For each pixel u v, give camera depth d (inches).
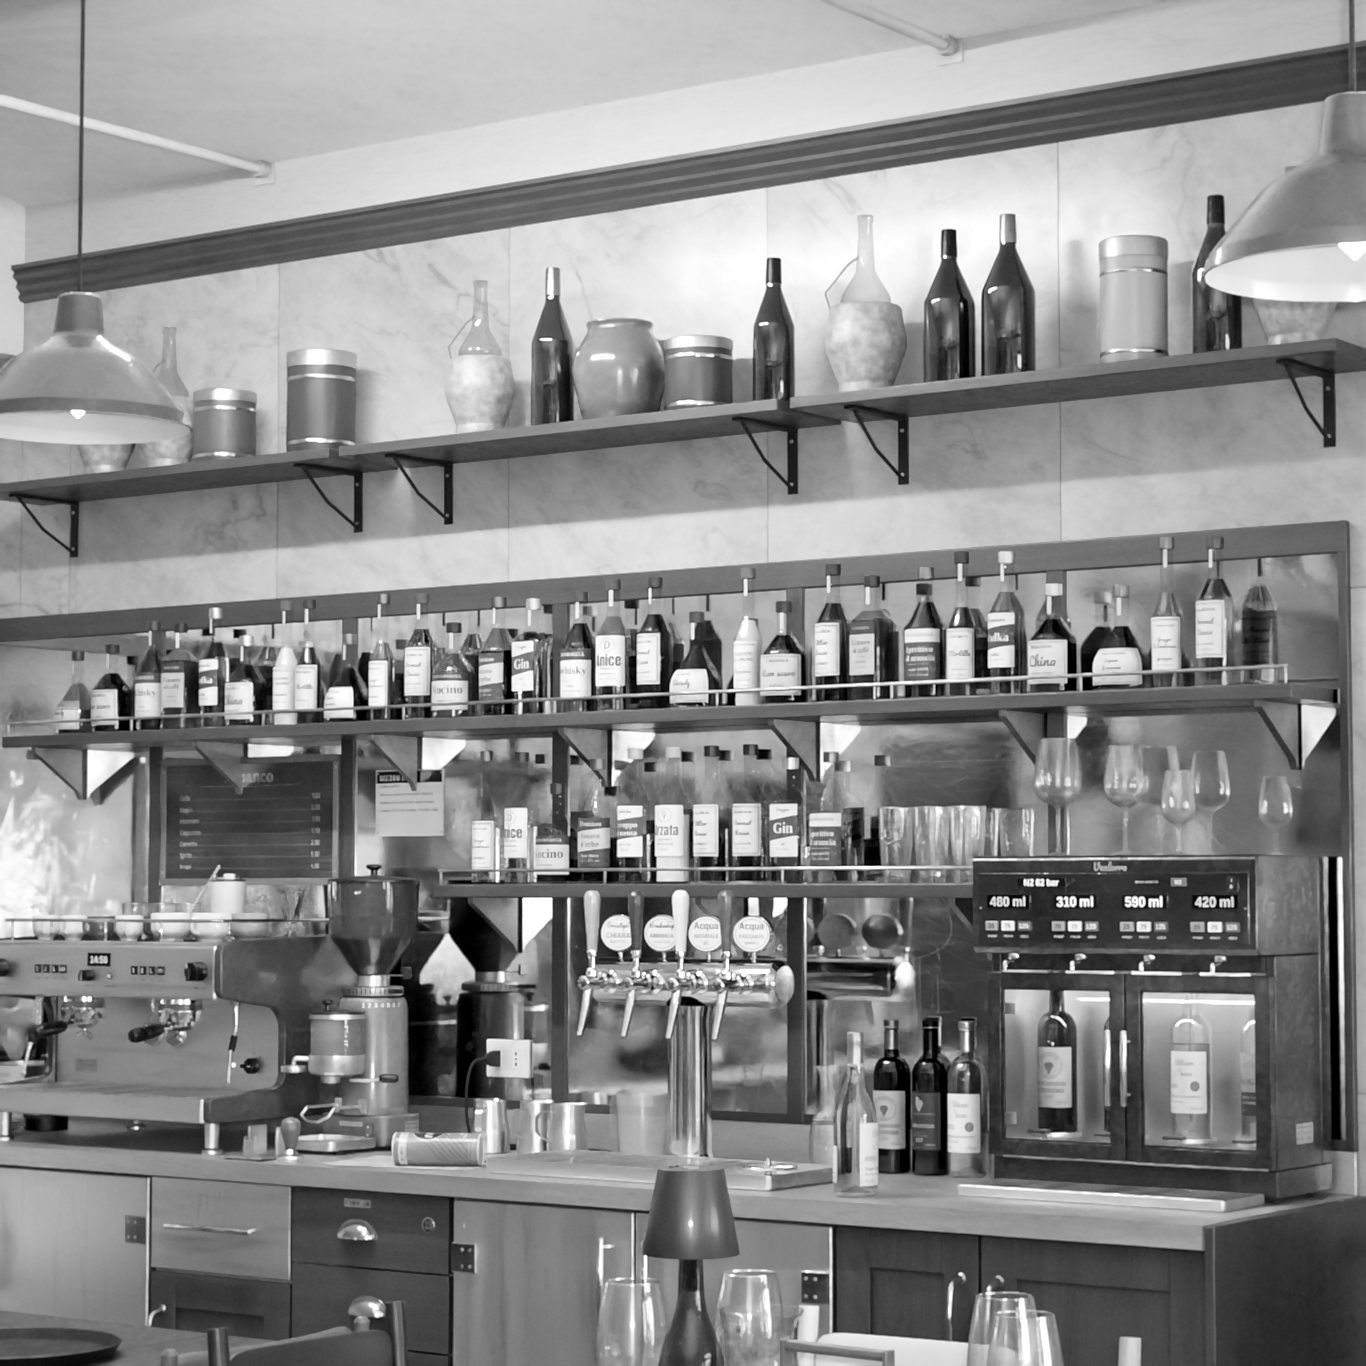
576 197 272.74
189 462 294.64
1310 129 234.44
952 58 252.55
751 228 263.37
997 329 240.85
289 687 284.23
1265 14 237.07
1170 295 240.42
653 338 263.48
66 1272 268.71
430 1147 250.73
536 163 277.05
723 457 263.76
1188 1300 208.25
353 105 280.32
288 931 272.95
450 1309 244.63
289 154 293.00
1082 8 244.89
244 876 291.46
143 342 304.06
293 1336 253.46
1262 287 146.28
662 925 252.24
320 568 289.27
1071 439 244.71
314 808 286.91
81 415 192.95
